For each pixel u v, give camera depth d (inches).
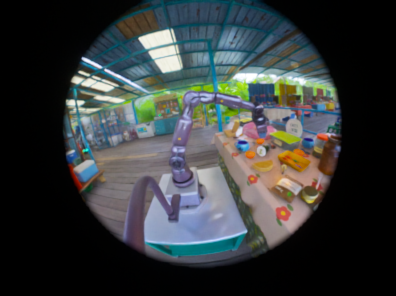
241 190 20.17
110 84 95.14
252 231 15.53
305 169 13.71
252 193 15.49
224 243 16.22
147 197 43.05
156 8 30.24
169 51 78.73
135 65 80.91
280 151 23.05
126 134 163.45
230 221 13.11
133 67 87.00
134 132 184.12
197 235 11.26
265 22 44.61
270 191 12.59
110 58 56.62
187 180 16.92
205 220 14.11
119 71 79.50
